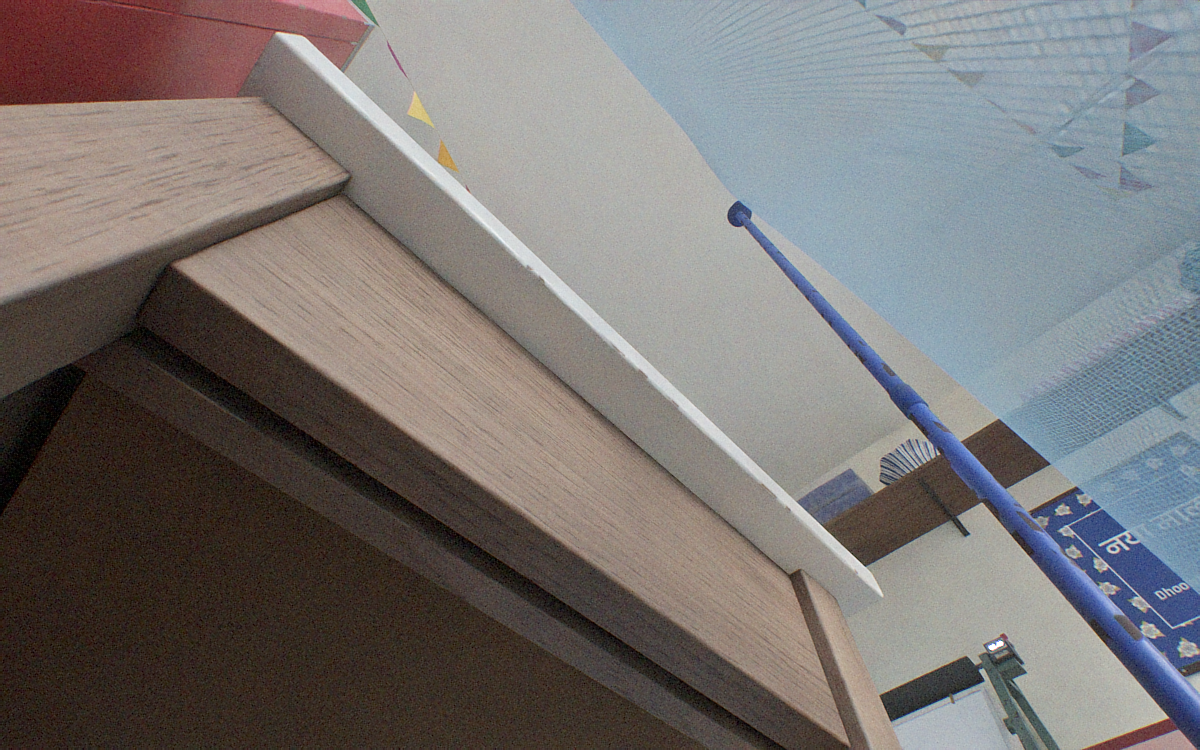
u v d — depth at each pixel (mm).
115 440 239
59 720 351
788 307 2477
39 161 152
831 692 358
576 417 333
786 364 2624
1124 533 1810
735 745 326
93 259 146
